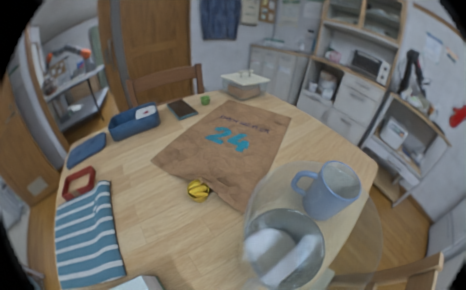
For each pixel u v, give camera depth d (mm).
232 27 1300
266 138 395
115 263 129
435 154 596
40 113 457
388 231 737
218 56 1539
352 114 1077
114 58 854
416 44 416
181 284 143
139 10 701
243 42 1585
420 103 565
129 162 297
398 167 806
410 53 411
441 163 530
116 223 188
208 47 1389
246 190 274
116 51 833
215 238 205
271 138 396
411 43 459
